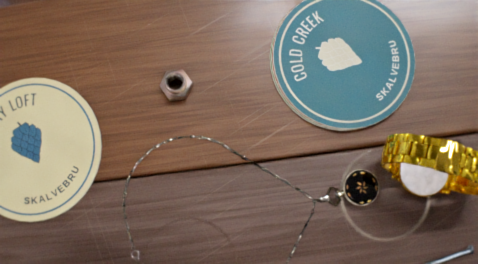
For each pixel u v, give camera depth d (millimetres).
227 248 407
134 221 409
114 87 427
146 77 429
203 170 417
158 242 407
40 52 431
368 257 406
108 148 418
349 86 424
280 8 440
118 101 425
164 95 426
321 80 424
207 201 412
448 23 440
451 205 414
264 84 429
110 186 413
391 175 418
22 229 406
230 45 434
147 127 422
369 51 429
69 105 422
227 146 419
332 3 435
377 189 409
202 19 438
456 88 430
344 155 420
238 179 416
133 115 423
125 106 424
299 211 412
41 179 411
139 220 409
